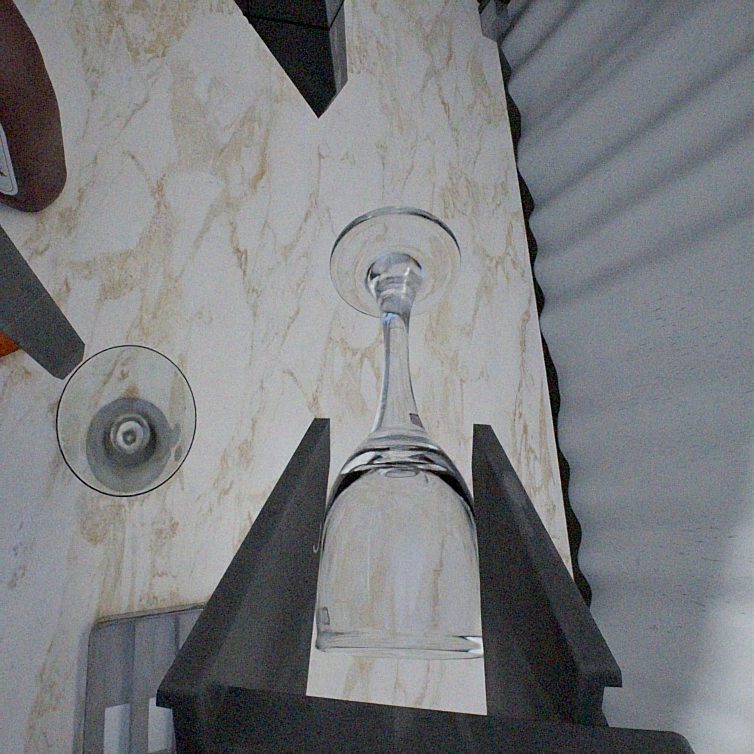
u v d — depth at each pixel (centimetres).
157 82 47.9
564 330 66.5
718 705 47.1
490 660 8.8
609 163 61.3
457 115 70.8
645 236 57.3
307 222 53.3
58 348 6.9
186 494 41.1
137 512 38.9
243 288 47.8
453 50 73.9
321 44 11.0
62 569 35.6
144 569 38.3
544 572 6.0
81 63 44.4
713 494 48.6
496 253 68.3
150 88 47.4
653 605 55.6
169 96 48.2
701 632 49.7
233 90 52.2
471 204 67.9
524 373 65.9
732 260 47.7
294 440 47.1
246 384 45.9
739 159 47.2
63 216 40.8
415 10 71.3
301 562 8.8
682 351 52.9
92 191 42.5
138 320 42.2
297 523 8.4
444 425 56.9
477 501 10.7
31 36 29.0
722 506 48.1
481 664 52.3
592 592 63.4
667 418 52.9
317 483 10.3
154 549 39.0
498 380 63.0
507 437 61.6
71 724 33.8
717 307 49.7
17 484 35.3
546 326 68.7
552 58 71.7
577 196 66.0
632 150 58.4
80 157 42.6
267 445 45.6
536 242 73.7
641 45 57.4
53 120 32.6
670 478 52.9
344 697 44.1
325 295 52.4
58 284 39.5
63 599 35.2
